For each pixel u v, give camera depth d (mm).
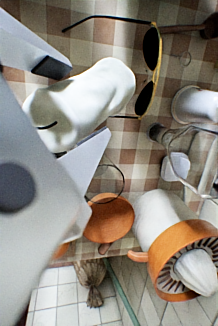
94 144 87
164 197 375
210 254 310
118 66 170
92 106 117
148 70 312
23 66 88
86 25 267
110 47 285
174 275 311
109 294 1309
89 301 1036
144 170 390
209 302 453
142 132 354
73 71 286
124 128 343
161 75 320
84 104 113
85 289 1326
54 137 122
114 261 1342
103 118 141
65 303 1226
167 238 283
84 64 286
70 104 103
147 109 288
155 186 414
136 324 616
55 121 115
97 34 274
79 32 268
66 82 120
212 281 262
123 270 1133
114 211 401
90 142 84
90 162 73
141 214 369
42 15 251
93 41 277
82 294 1291
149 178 401
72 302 1236
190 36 306
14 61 81
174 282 313
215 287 260
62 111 101
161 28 280
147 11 278
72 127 107
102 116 138
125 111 330
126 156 367
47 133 123
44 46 90
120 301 1188
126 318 1071
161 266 266
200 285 264
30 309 1173
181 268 287
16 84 275
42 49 85
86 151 75
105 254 463
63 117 111
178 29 282
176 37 301
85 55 281
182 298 321
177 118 349
